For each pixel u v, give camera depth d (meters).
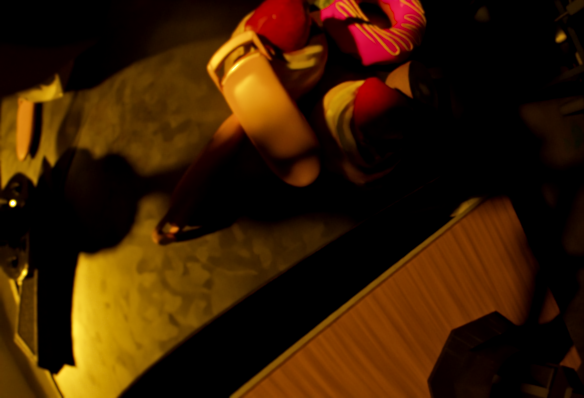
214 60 0.132
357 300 0.380
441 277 0.456
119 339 0.099
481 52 1.090
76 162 0.074
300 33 0.160
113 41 0.085
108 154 0.104
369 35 0.219
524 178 1.768
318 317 0.941
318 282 0.978
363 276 1.092
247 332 0.791
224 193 0.171
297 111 0.162
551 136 2.015
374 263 1.106
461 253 0.486
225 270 0.167
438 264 0.455
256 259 0.183
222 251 0.167
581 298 2.057
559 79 1.423
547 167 1.937
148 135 0.131
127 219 0.118
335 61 0.234
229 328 0.663
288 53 0.164
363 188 0.244
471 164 1.480
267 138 0.157
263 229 0.189
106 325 0.091
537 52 1.546
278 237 0.195
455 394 0.435
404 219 0.804
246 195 0.182
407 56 0.257
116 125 0.108
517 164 1.741
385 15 0.270
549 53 1.520
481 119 1.589
